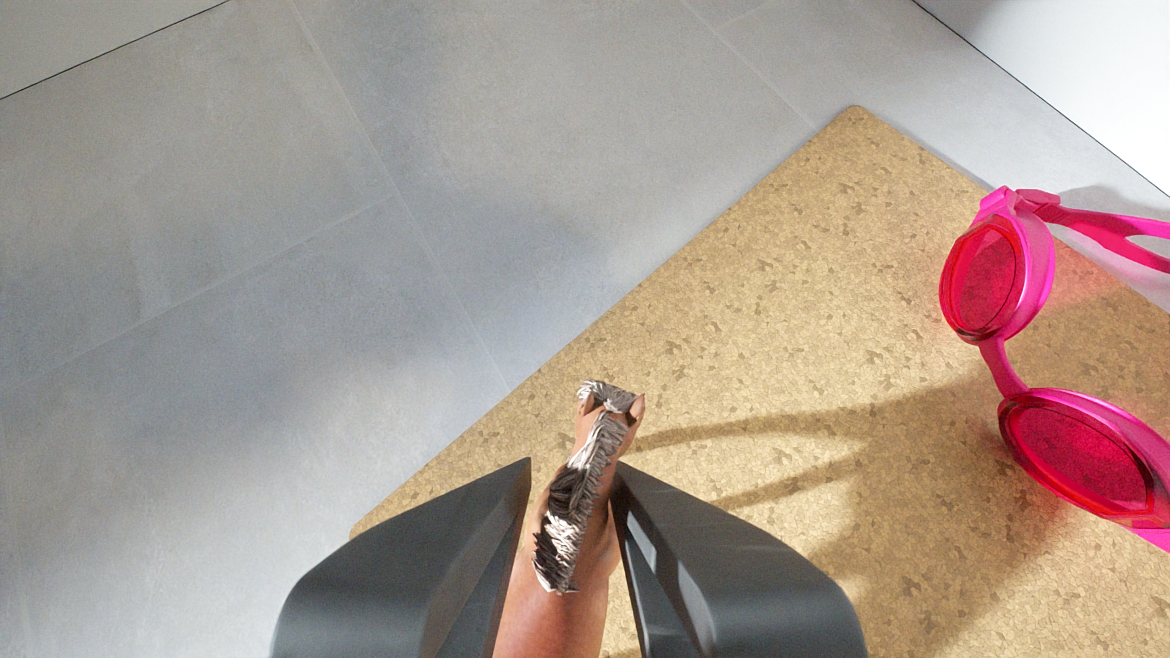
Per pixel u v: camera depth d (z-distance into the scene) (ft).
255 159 0.954
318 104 0.997
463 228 0.869
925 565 0.628
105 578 0.688
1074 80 0.846
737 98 0.942
